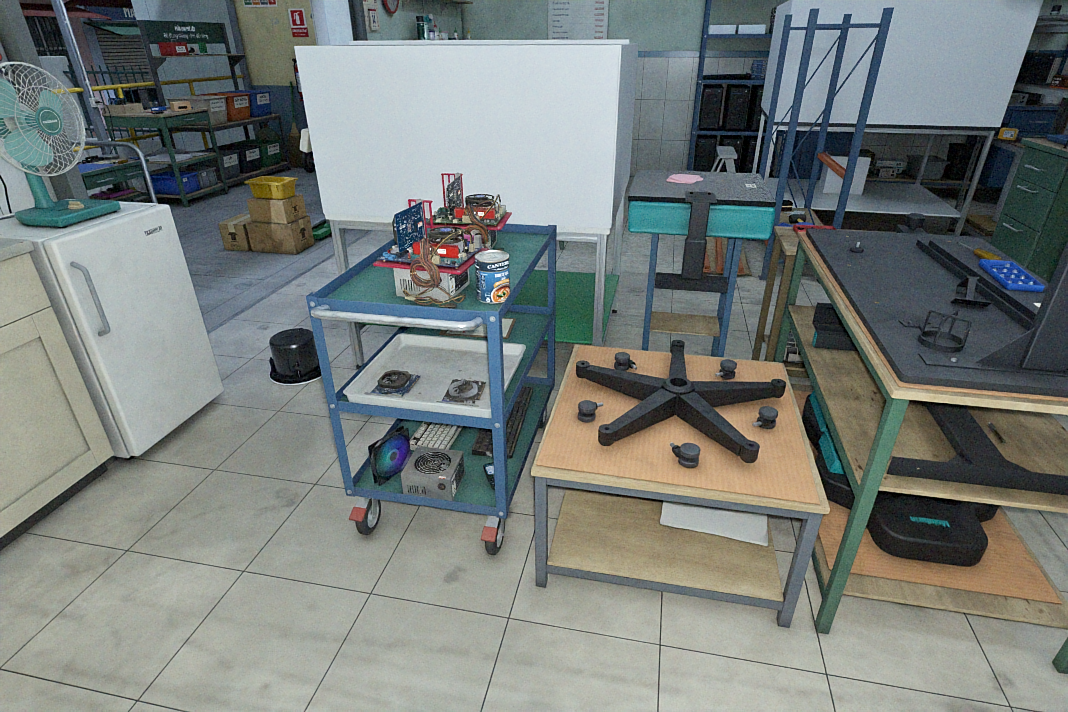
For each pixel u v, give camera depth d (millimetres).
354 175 2362
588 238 2310
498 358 1470
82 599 1667
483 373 1830
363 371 1768
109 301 1987
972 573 1564
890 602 1647
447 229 1566
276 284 3819
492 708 1390
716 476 1462
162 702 1406
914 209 4522
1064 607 1475
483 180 2266
